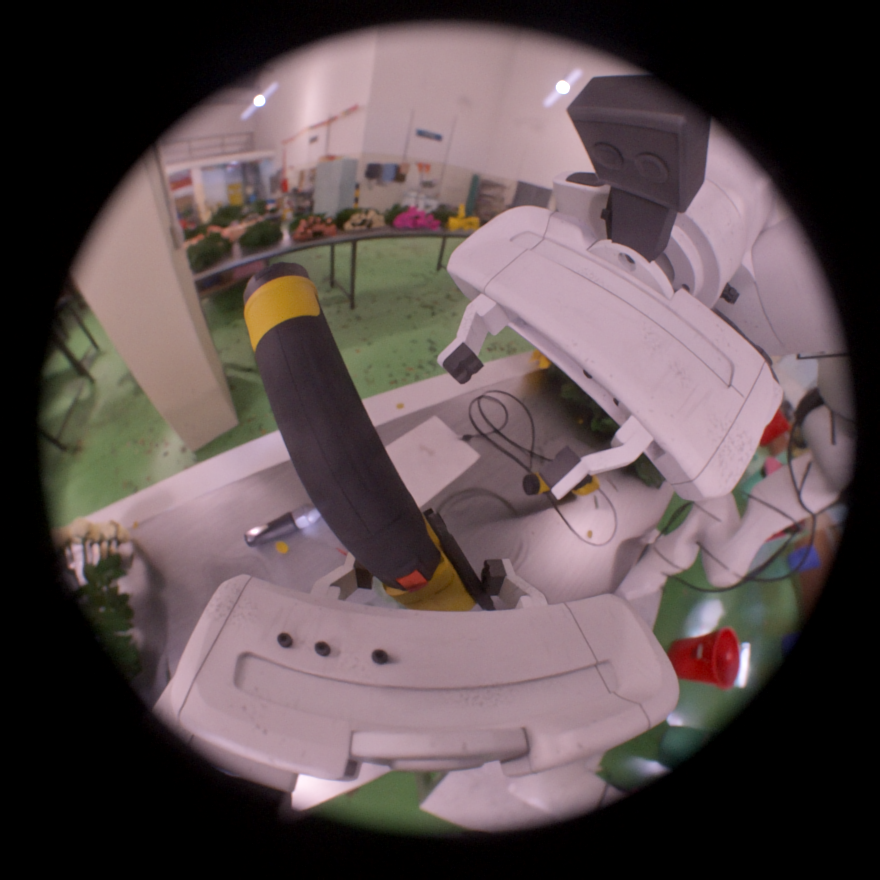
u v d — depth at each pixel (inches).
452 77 107.86
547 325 4.43
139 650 6.47
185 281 30.04
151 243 17.13
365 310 96.35
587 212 4.78
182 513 14.23
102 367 51.07
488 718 1.98
